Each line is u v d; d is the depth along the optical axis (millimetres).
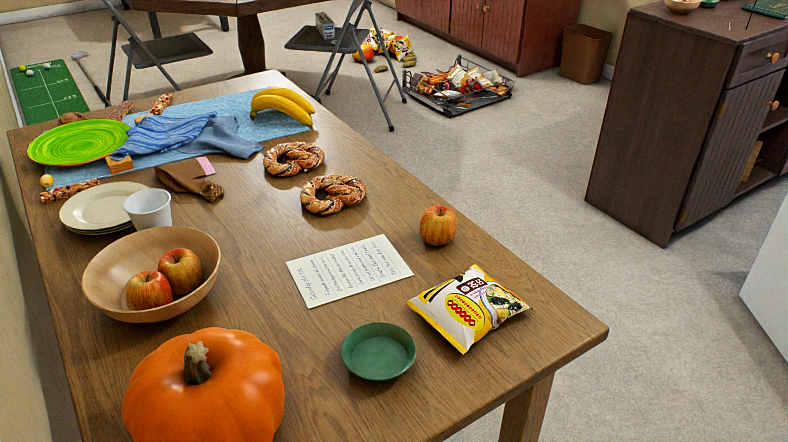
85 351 947
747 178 2549
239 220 1239
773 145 2586
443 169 2844
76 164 1375
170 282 1006
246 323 997
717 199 2348
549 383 1088
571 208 2575
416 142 3065
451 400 870
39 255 1145
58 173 1387
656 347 1926
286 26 4609
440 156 2947
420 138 3101
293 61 4001
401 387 889
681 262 2277
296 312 1018
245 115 1636
